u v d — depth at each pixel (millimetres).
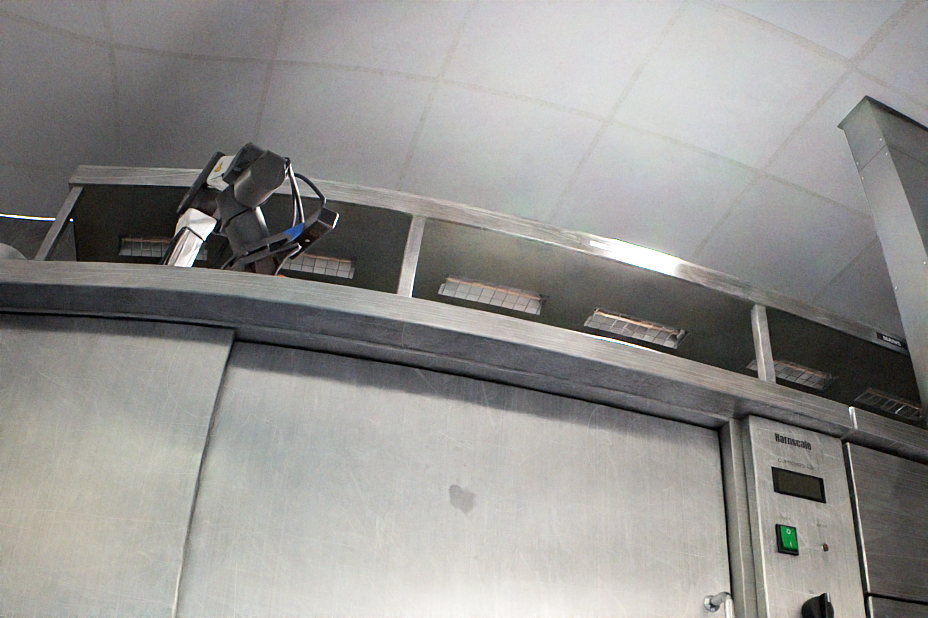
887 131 2265
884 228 2222
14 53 1689
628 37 2099
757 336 1926
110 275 724
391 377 927
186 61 1850
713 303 1950
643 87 2312
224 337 824
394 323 875
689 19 2028
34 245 2266
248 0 1697
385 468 888
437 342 916
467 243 1708
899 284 2150
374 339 899
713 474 1083
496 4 1922
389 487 883
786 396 1088
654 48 2146
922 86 2228
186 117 2085
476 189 2726
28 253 2247
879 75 2207
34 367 700
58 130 1952
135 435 745
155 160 2233
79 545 685
